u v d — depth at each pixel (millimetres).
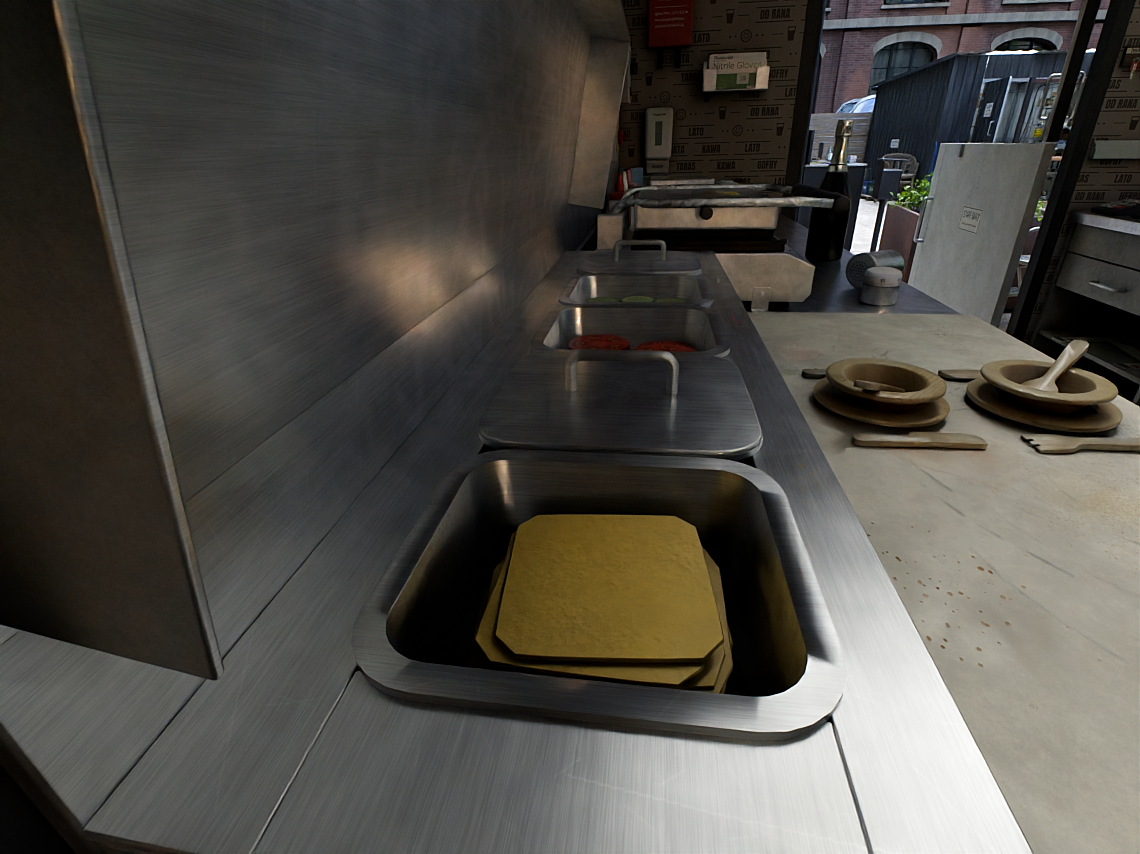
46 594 103
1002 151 2487
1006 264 2424
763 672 236
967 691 284
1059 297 2328
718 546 309
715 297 635
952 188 2936
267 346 198
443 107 314
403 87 261
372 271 268
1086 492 438
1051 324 2381
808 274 946
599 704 172
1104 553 373
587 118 849
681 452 308
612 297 750
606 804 149
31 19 57
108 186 66
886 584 219
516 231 567
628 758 160
